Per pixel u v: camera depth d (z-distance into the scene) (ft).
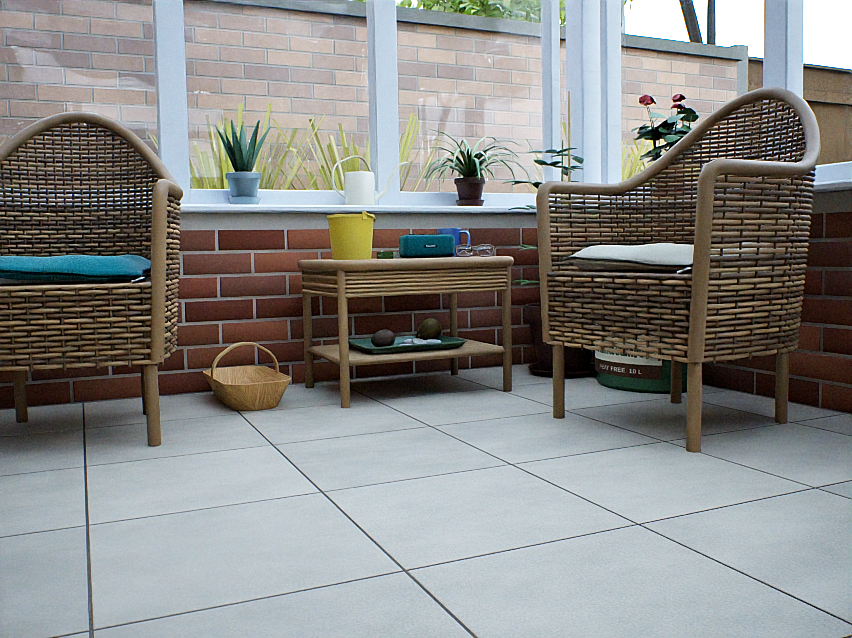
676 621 2.980
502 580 3.393
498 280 7.794
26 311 5.599
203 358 8.206
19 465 5.422
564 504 4.395
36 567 3.612
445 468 5.177
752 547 3.697
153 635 2.945
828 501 4.334
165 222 5.776
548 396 7.651
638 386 7.745
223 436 6.210
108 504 4.535
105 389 7.831
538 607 3.127
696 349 5.295
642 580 3.360
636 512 4.234
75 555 3.756
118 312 5.749
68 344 5.686
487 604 3.163
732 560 3.549
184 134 8.322
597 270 6.354
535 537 3.897
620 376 7.873
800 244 5.711
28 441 6.142
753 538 3.811
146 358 5.826
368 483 4.871
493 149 9.534
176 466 5.341
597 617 3.029
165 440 6.107
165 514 4.355
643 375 7.700
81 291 5.681
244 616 3.093
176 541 3.926
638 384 7.744
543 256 6.568
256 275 8.389
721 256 5.301
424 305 9.202
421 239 7.599
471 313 9.465
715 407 6.960
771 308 5.601
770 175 5.420
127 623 3.052
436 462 5.330
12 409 7.475
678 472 4.970
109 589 3.362
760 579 3.337
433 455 5.515
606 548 3.731
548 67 10.162
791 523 4.004
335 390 8.219
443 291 7.547
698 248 5.210
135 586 3.390
